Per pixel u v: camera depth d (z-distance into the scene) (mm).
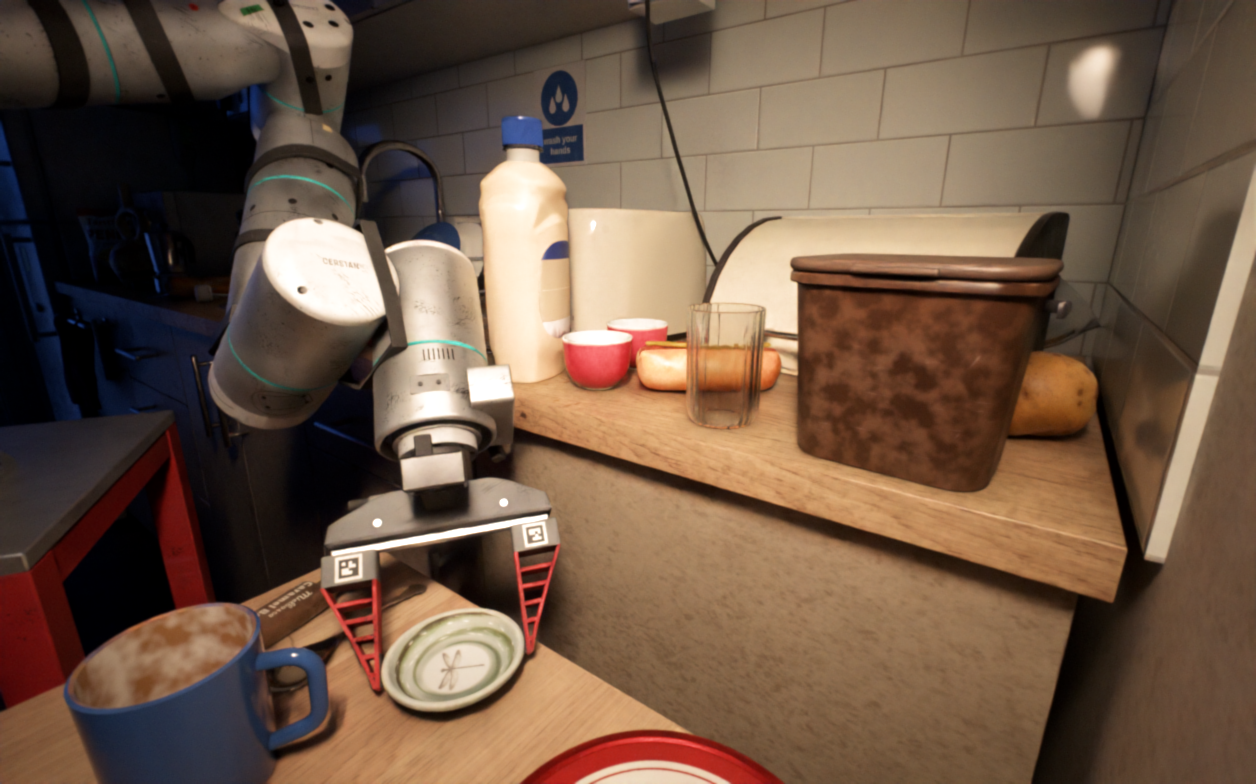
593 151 1181
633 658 581
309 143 609
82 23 493
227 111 1540
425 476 379
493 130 1339
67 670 460
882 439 380
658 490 513
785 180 959
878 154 867
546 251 587
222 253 1751
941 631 389
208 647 343
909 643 404
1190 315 295
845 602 427
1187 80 445
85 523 517
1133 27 676
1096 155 720
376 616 397
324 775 332
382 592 500
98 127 1827
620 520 550
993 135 778
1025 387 431
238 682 298
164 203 1620
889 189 868
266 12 586
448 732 361
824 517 398
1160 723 246
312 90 647
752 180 993
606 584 582
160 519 756
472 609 441
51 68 488
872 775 445
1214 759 189
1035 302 322
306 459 966
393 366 459
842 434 398
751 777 262
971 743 393
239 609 335
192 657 341
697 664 530
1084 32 702
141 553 1900
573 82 1171
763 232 746
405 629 453
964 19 770
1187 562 253
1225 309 253
